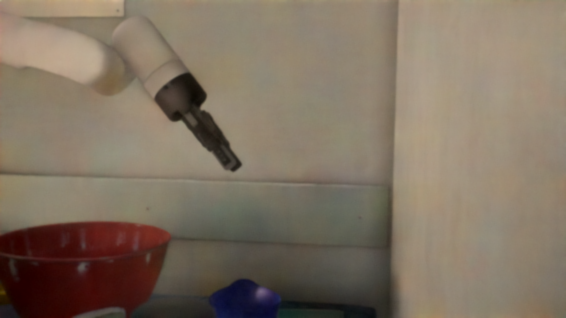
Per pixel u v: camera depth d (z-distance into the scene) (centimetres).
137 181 126.4
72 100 128.3
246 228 124.2
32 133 130.0
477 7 35.3
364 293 123.6
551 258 20.6
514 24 26.5
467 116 37.7
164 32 124.6
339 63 120.6
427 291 56.7
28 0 127.4
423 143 63.8
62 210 129.0
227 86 123.8
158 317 15.2
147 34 102.7
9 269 92.7
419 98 69.6
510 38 27.2
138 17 103.7
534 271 22.6
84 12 126.0
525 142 24.3
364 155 121.4
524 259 24.0
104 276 92.4
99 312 76.9
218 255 126.9
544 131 21.8
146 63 101.6
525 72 24.5
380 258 122.6
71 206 128.7
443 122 48.7
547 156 21.4
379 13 118.9
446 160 46.4
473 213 34.9
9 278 93.5
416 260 68.1
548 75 21.5
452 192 43.0
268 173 124.2
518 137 25.4
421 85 67.6
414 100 76.2
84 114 128.2
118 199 127.2
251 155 124.3
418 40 72.8
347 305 118.3
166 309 15.7
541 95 22.3
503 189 27.8
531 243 23.1
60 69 97.9
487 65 32.1
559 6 20.5
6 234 106.2
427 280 57.0
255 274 126.2
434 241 52.5
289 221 123.0
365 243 121.4
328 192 121.5
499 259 28.2
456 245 40.7
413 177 74.7
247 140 124.2
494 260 29.2
